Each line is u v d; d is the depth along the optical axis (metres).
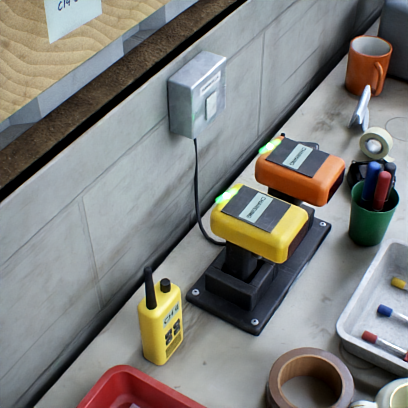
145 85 0.795
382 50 1.270
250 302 0.879
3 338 0.736
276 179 0.879
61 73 0.626
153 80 0.805
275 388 0.776
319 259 0.983
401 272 0.957
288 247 0.786
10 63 0.561
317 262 0.979
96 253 0.847
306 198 0.870
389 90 1.297
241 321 0.885
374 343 0.863
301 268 0.952
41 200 0.702
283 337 0.884
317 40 1.266
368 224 0.958
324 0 1.215
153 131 0.854
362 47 1.283
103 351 0.871
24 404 0.832
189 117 0.848
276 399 0.765
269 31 1.051
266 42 1.057
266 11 1.011
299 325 0.898
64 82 0.753
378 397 0.743
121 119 0.777
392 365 0.817
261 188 1.096
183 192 1.004
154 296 0.768
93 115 0.749
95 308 0.902
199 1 0.937
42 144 0.711
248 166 1.136
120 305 0.966
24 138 0.717
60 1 0.584
